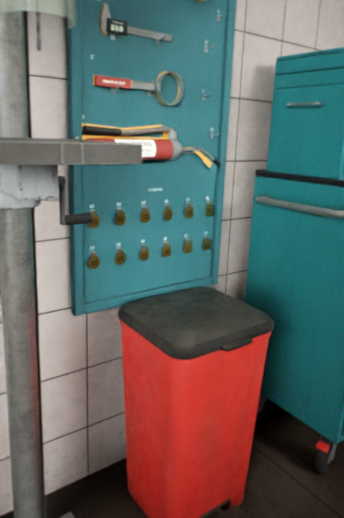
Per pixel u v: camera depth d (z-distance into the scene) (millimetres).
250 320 1187
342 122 1291
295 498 1392
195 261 1513
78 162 633
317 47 1675
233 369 1159
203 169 1446
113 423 1470
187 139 1380
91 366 1367
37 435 1018
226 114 1435
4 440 1243
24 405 973
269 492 1411
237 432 1244
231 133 1507
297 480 1466
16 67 812
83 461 1429
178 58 1296
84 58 1127
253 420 1280
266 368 1617
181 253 1467
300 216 1417
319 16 1644
